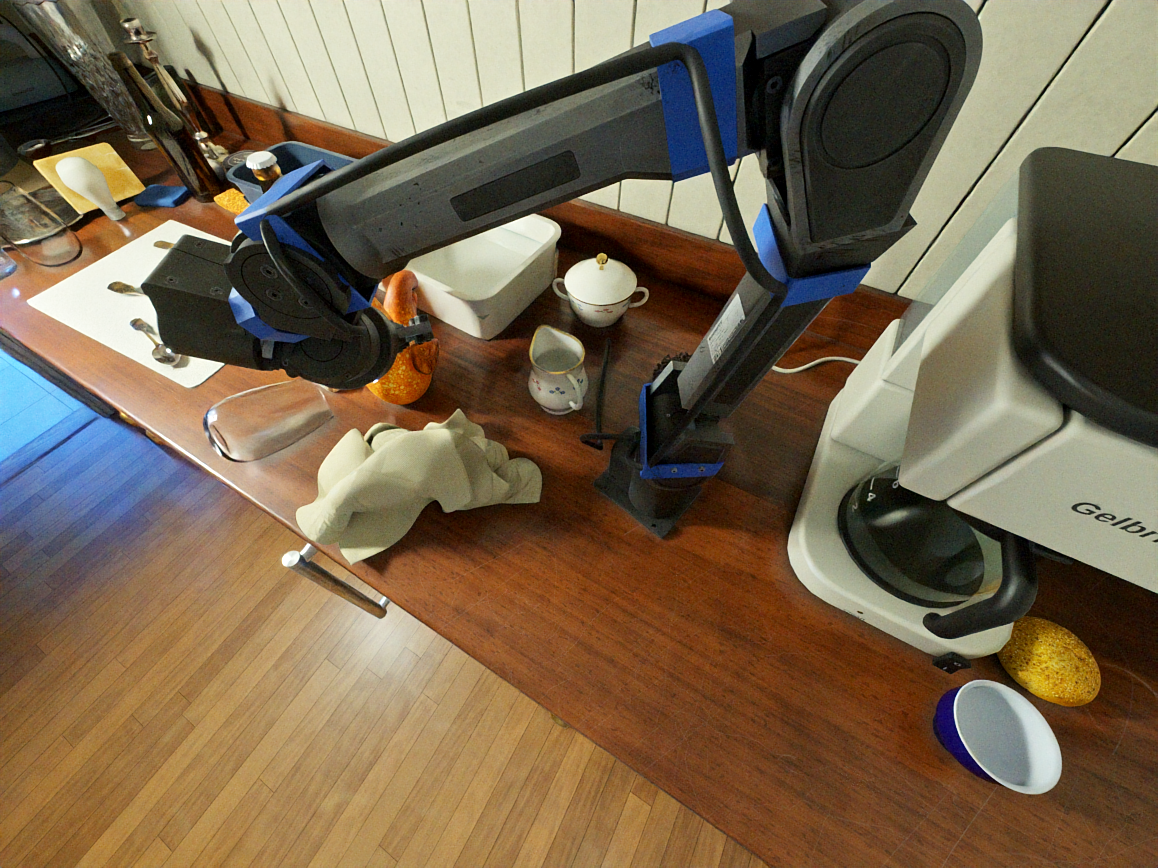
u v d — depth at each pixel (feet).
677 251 2.236
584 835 3.386
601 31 1.747
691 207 2.074
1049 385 0.699
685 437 1.141
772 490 1.717
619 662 1.391
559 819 3.439
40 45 3.959
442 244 0.759
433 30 2.086
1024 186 0.998
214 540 4.713
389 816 3.457
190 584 4.459
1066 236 0.856
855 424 1.553
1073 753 1.254
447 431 1.565
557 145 0.619
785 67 0.542
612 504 1.690
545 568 1.557
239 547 4.668
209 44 2.914
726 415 1.149
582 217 2.376
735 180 1.927
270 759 3.663
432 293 2.071
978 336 0.883
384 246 0.749
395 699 3.892
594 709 1.322
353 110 2.696
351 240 0.731
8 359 6.202
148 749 3.707
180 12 2.836
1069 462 0.718
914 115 0.535
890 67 0.496
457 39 2.059
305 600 4.364
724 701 1.331
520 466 1.654
